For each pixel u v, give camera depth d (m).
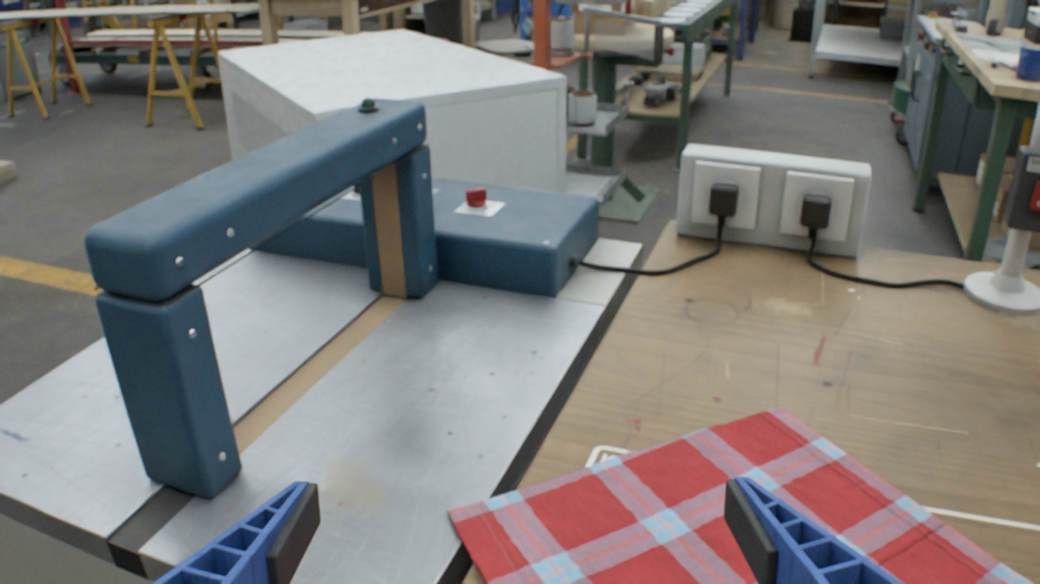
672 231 1.083
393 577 0.528
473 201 0.986
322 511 0.586
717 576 0.523
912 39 5.007
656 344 0.812
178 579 0.121
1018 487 0.601
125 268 0.509
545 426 0.725
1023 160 0.804
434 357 0.788
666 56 5.156
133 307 0.524
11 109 5.608
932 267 0.983
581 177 3.159
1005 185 3.042
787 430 0.671
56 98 6.164
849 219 0.984
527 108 1.846
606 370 0.767
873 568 0.123
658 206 3.722
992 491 0.599
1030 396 0.718
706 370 0.767
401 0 4.769
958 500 0.591
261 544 0.134
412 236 0.866
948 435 0.667
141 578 0.556
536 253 0.890
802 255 1.014
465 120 1.768
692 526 0.567
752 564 0.149
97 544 0.558
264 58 2.156
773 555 0.139
